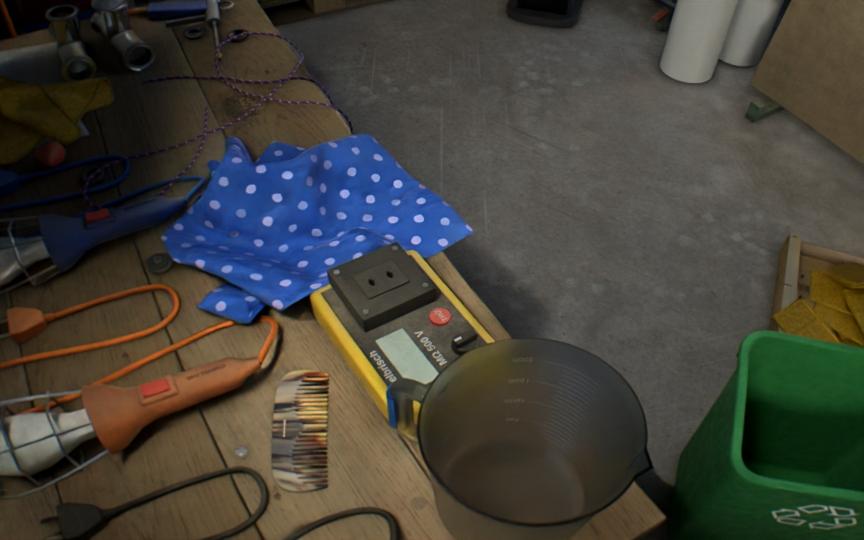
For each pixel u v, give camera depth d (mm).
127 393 539
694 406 1510
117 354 621
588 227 1936
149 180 815
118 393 535
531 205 1982
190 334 654
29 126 846
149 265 711
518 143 2191
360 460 575
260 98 966
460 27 2697
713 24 2370
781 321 1614
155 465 537
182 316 670
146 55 996
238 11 1142
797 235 1875
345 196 817
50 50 997
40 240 660
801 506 976
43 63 973
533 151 2168
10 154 811
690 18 2381
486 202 1974
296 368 642
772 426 1294
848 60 2212
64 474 511
